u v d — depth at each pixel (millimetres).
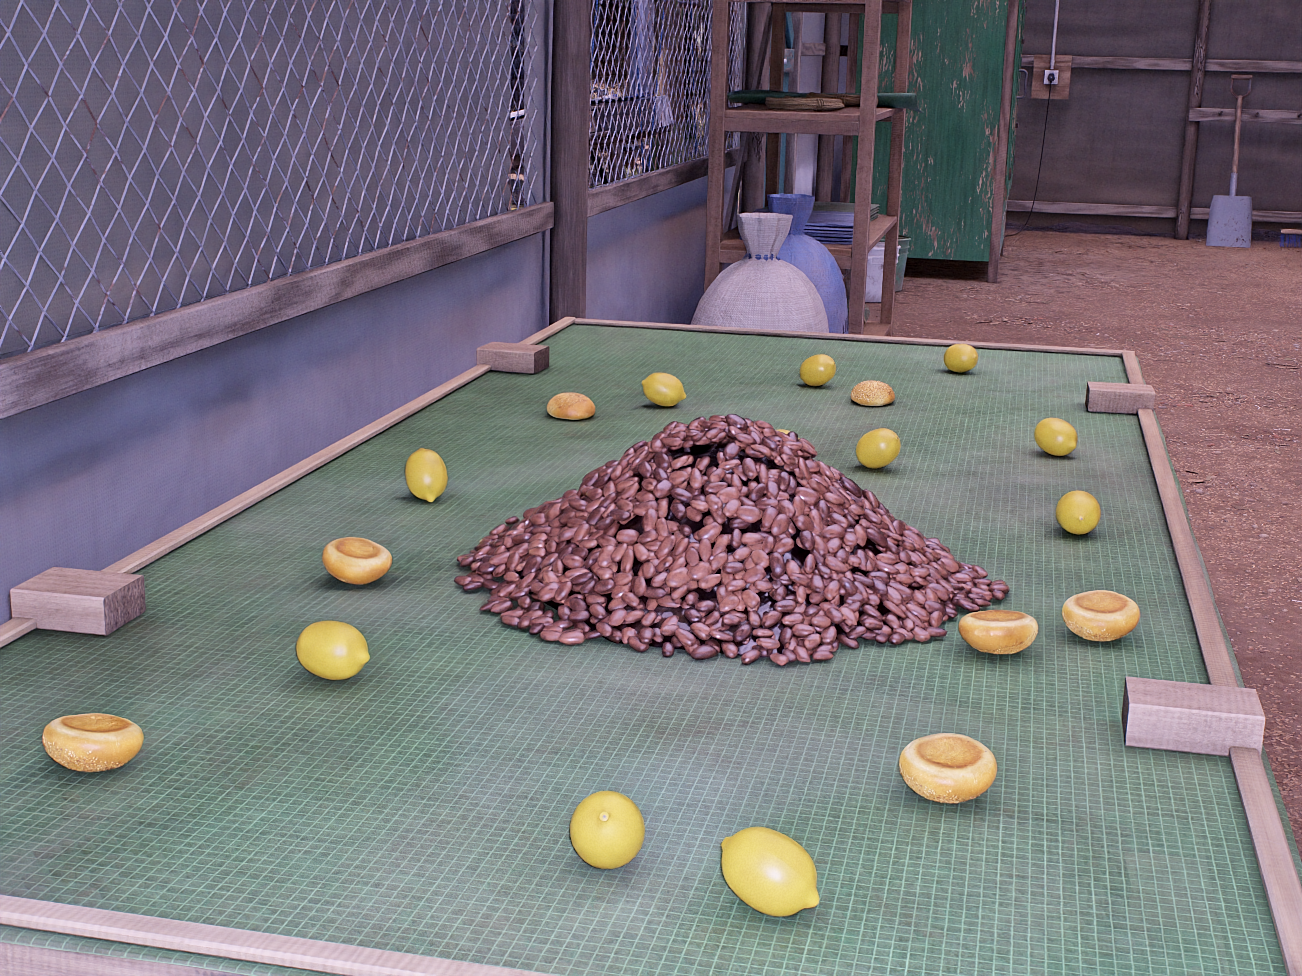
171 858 1200
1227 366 6471
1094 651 1661
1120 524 2118
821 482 1800
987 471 2382
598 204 4295
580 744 1415
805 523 1729
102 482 2141
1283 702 3075
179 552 1909
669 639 1642
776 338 3436
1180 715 1412
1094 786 1354
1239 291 8610
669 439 1806
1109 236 11148
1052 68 10942
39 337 2007
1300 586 3762
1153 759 1408
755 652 1610
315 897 1150
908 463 2420
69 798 1293
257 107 2520
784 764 1385
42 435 2000
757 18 6333
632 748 1410
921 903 1164
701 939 1108
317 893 1155
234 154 2459
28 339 1985
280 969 1056
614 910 1143
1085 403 2845
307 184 2636
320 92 2734
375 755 1384
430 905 1143
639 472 1797
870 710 1502
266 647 1620
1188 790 1349
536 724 1455
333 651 1514
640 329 3502
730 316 3932
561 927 1118
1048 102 10969
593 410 2658
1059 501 2069
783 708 1502
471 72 3446
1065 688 1562
